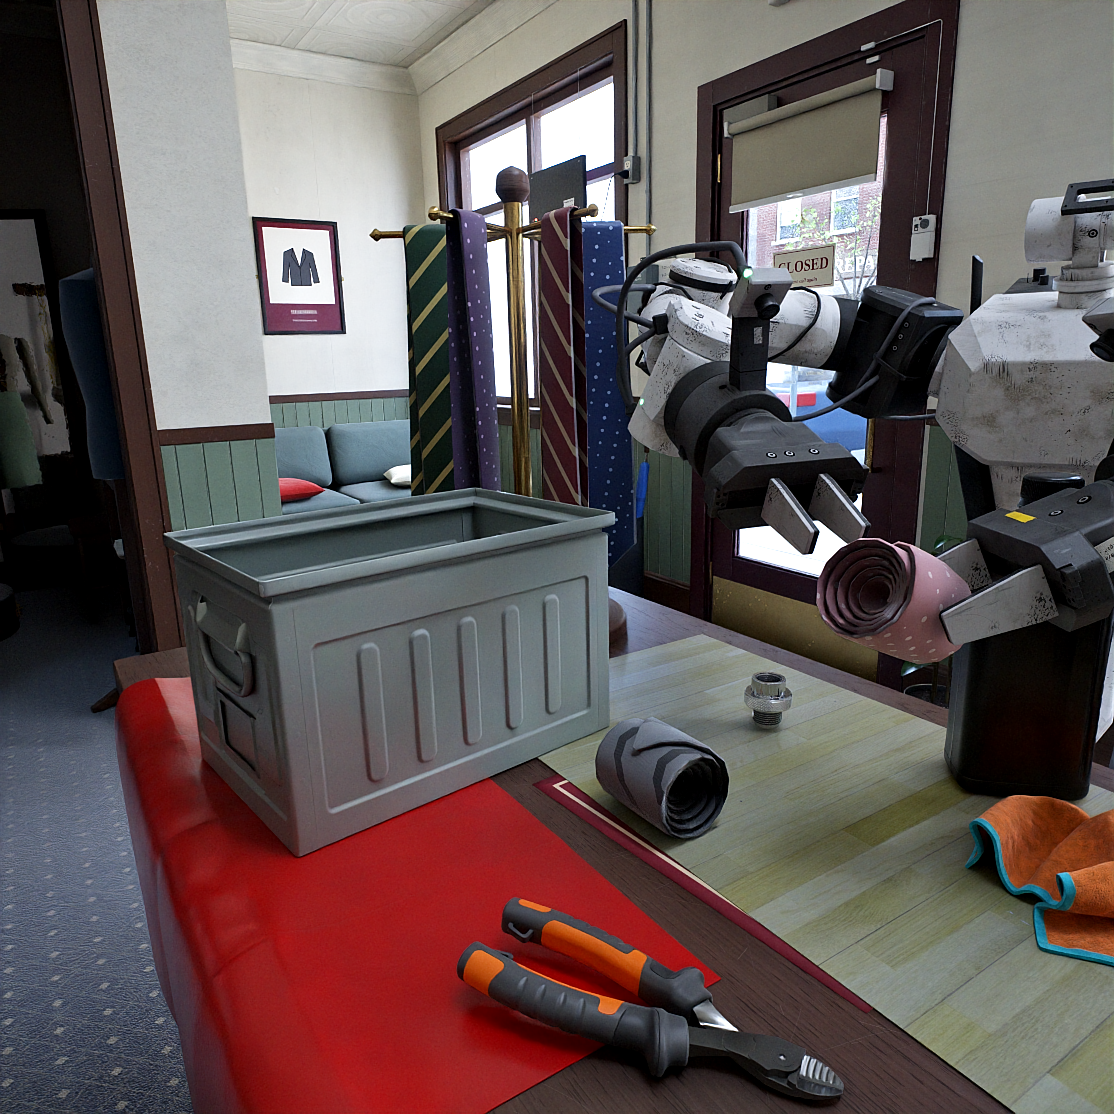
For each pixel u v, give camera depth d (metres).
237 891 0.519
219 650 0.626
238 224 2.571
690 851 0.561
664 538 3.760
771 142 2.893
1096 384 0.854
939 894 0.511
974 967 0.450
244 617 0.559
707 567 3.549
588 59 3.684
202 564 0.595
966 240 2.391
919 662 0.519
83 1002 1.574
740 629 3.452
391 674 0.591
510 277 0.929
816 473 0.601
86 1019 1.533
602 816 0.608
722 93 3.057
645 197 3.524
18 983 1.627
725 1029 0.403
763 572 3.292
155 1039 1.483
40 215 3.988
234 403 2.665
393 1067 0.393
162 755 0.712
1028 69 2.183
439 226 0.914
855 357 1.053
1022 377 0.891
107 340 2.440
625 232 0.930
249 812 0.625
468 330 0.843
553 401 0.887
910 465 2.636
